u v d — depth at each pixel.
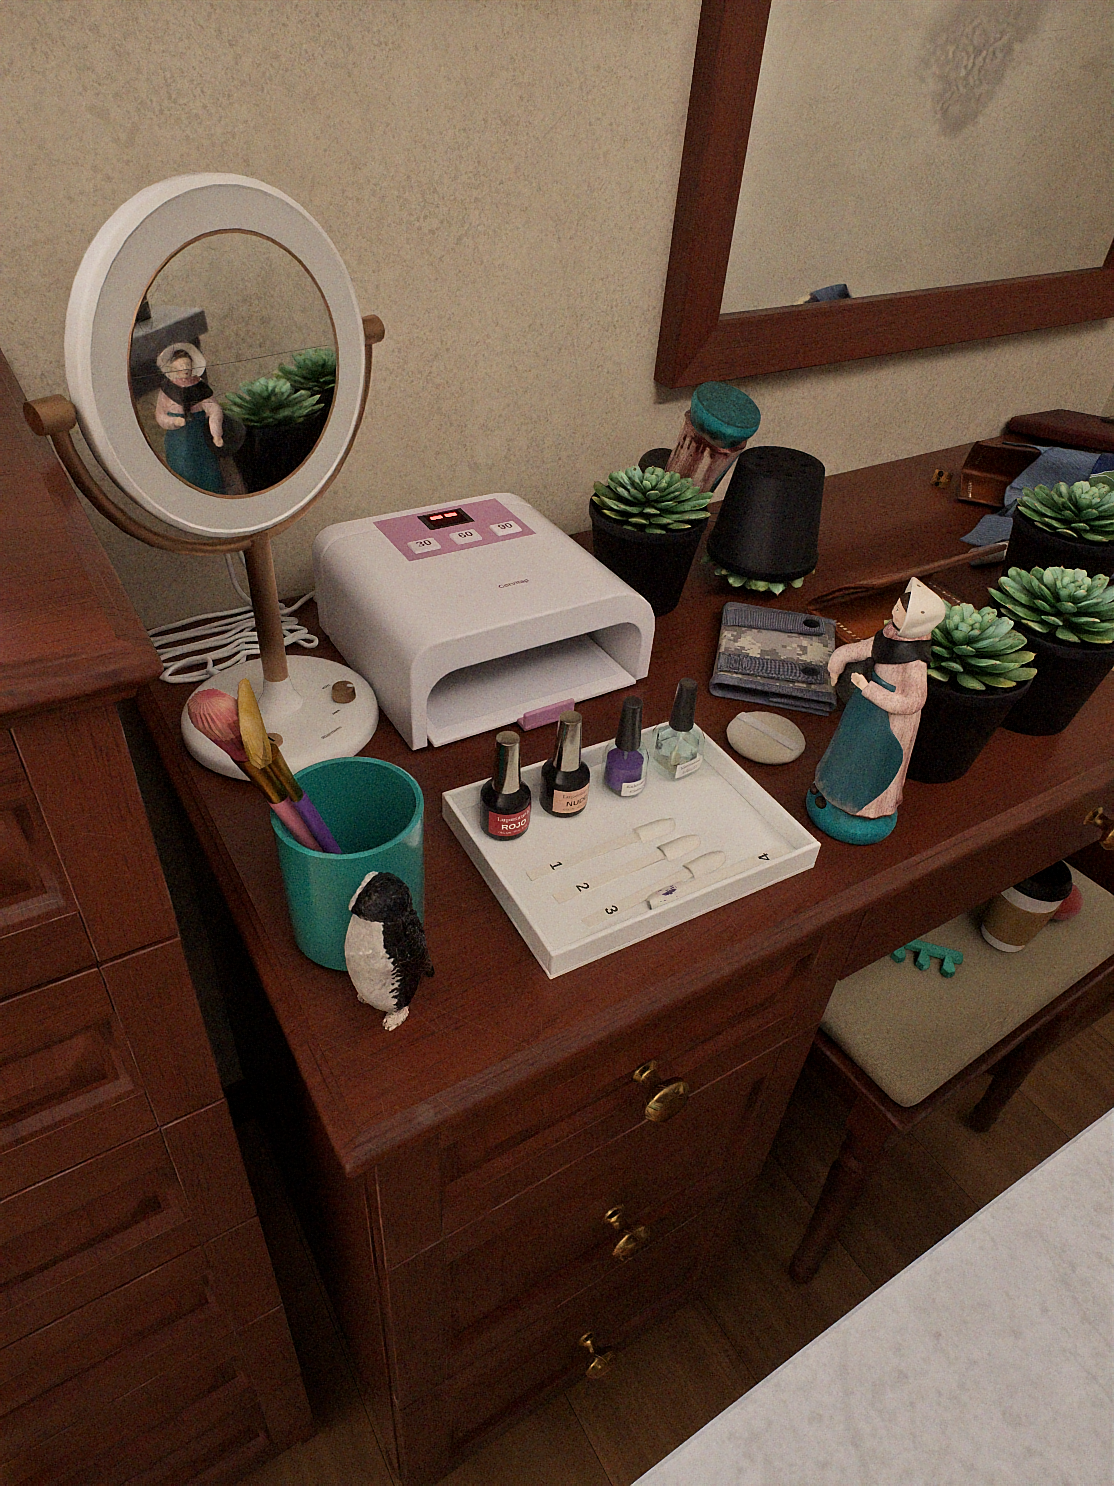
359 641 0.721
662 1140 0.730
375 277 0.740
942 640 0.652
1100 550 0.825
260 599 0.628
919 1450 0.297
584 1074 0.593
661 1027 0.597
